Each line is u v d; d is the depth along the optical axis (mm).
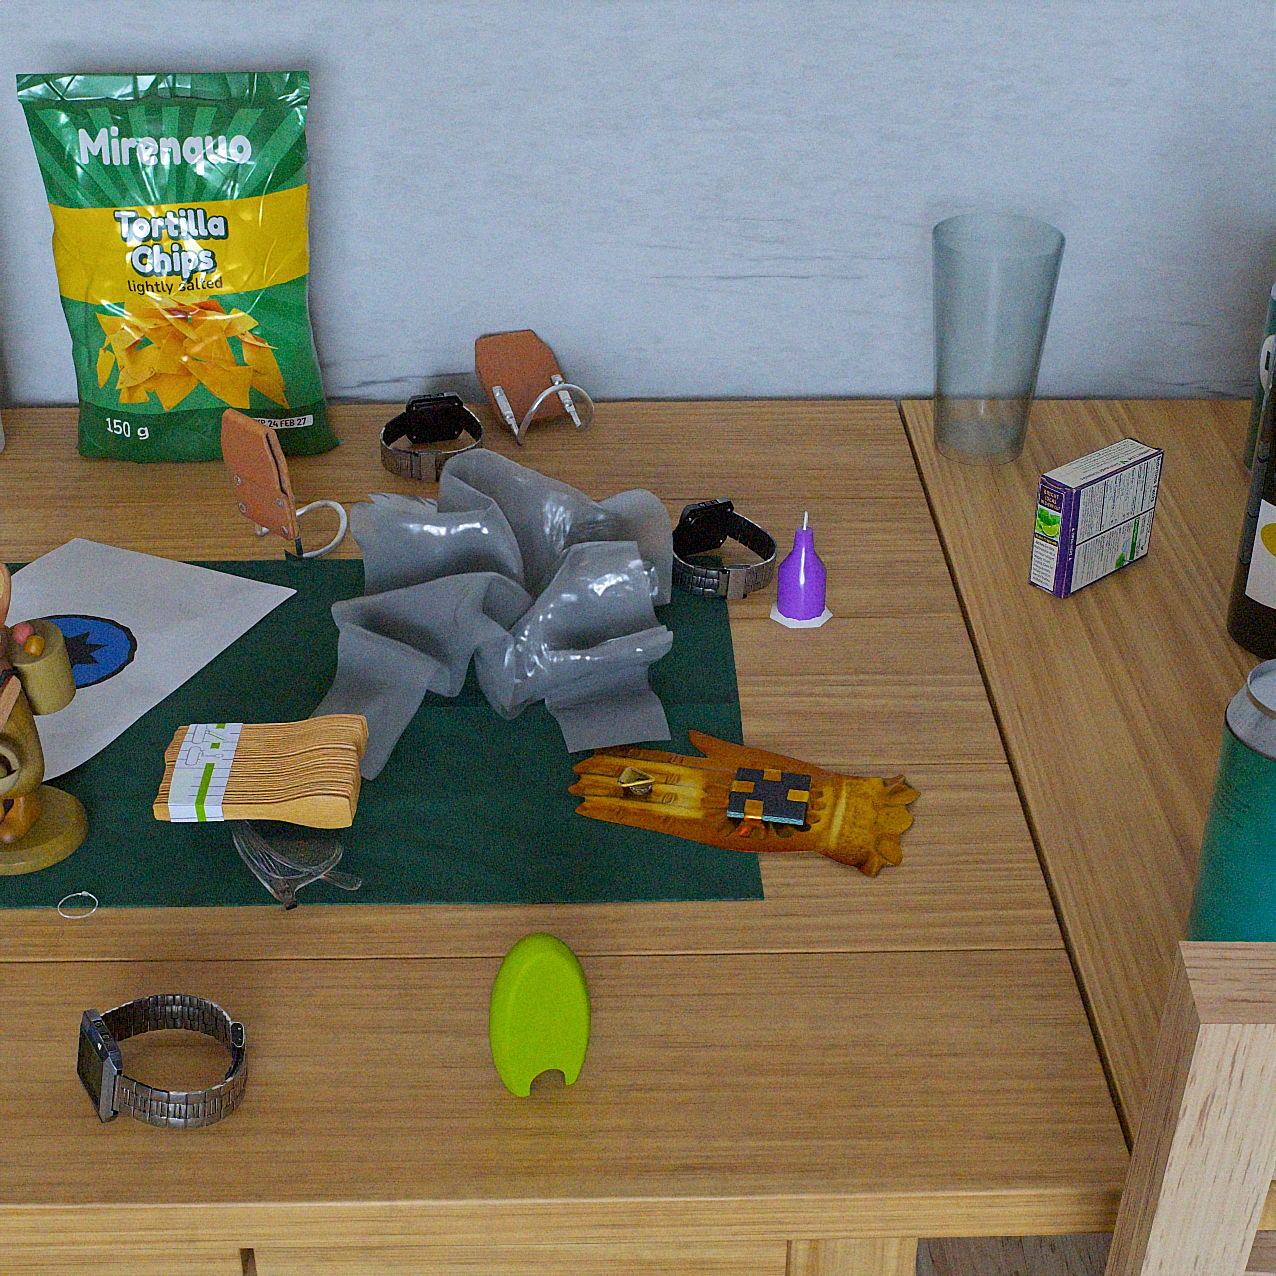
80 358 1367
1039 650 1199
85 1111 877
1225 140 1425
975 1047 913
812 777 1084
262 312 1342
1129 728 1130
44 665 1005
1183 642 1208
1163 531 1325
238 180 1301
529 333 1477
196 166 1297
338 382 1501
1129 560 1281
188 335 1342
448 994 942
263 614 1225
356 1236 843
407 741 1115
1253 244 1464
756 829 1045
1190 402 1494
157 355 1347
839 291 1475
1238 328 1496
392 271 1460
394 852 1031
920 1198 840
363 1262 938
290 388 1372
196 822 1052
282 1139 864
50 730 1119
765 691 1161
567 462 1405
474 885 1008
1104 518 1243
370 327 1480
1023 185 1439
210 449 1395
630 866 1022
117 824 1050
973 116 1413
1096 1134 867
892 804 1066
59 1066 900
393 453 1375
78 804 1048
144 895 1001
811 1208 841
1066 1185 842
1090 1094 887
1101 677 1174
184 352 1349
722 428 1451
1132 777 1090
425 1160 854
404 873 1016
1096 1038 928
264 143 1298
